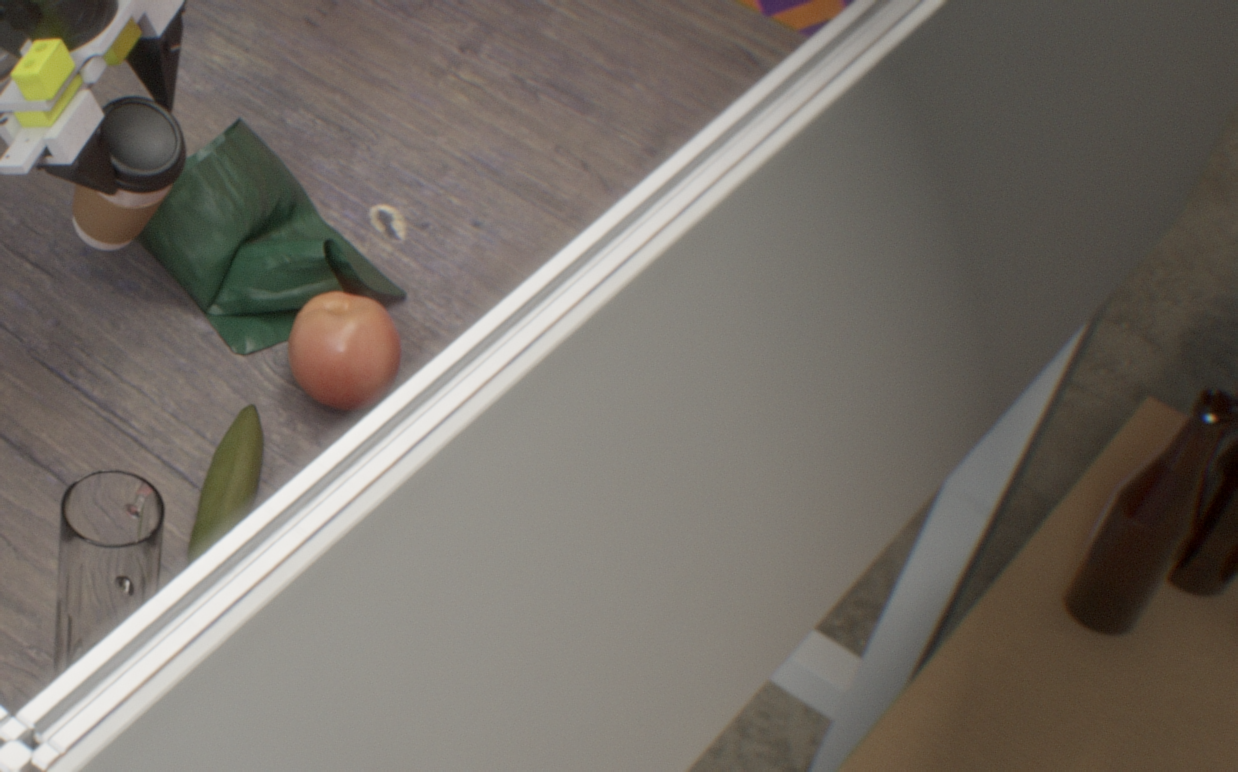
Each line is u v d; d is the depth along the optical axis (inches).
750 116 32.59
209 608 25.78
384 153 67.88
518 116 69.38
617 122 69.40
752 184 31.91
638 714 45.24
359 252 64.71
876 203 38.02
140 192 54.73
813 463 45.39
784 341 38.19
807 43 33.66
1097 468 71.97
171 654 25.31
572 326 29.25
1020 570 68.88
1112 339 111.68
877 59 33.50
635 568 38.59
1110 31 45.32
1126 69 48.75
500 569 32.42
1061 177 49.59
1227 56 58.37
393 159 67.71
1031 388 71.59
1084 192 52.80
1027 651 66.72
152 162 54.69
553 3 73.48
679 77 71.08
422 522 28.65
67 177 53.32
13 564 56.29
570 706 40.31
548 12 73.13
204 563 26.24
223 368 61.34
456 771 36.57
